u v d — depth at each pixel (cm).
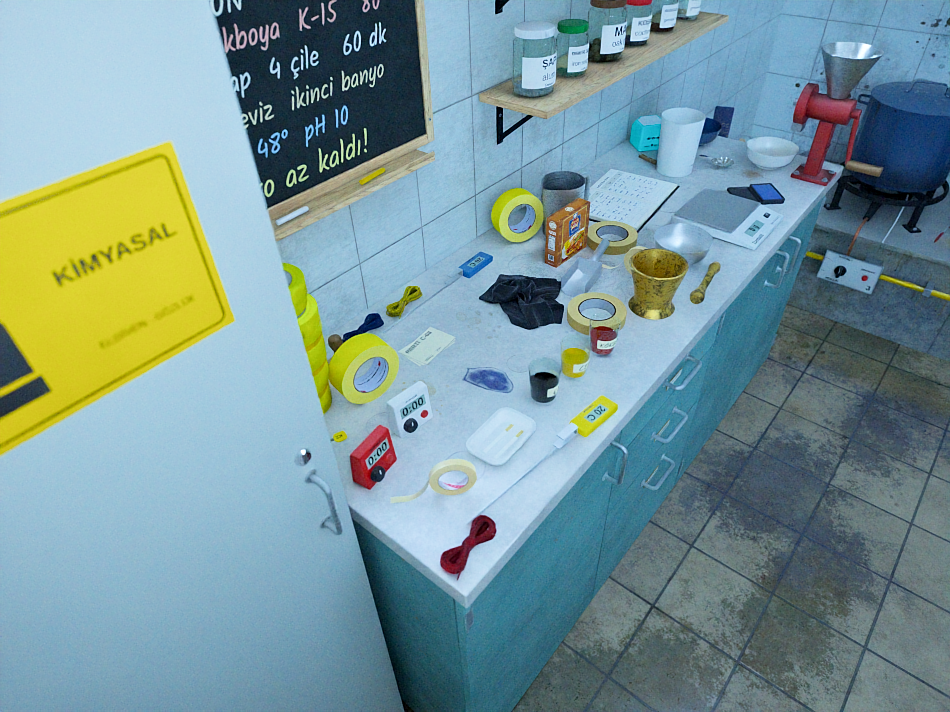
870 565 190.2
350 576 108.9
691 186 188.7
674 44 172.3
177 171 56.9
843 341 267.2
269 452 80.9
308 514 92.6
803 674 167.4
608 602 184.1
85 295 55.0
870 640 173.5
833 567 190.1
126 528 68.5
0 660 63.1
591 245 163.9
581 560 147.7
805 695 163.6
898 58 266.4
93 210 52.7
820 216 263.2
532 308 141.2
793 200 180.4
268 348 73.8
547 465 111.6
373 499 107.3
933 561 190.5
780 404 241.1
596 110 193.2
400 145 133.8
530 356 133.5
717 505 207.9
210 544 79.4
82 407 59.0
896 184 246.6
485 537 100.3
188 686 87.2
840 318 275.0
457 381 128.5
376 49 119.1
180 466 70.7
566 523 126.0
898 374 251.3
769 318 214.6
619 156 206.0
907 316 256.6
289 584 96.0
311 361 110.7
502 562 100.1
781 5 280.7
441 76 136.8
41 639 65.8
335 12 109.3
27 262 50.5
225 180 61.0
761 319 203.5
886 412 236.3
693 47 228.3
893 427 230.7
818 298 276.7
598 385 126.3
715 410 205.5
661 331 138.3
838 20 272.8
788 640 174.3
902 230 253.0
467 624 103.6
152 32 50.8
